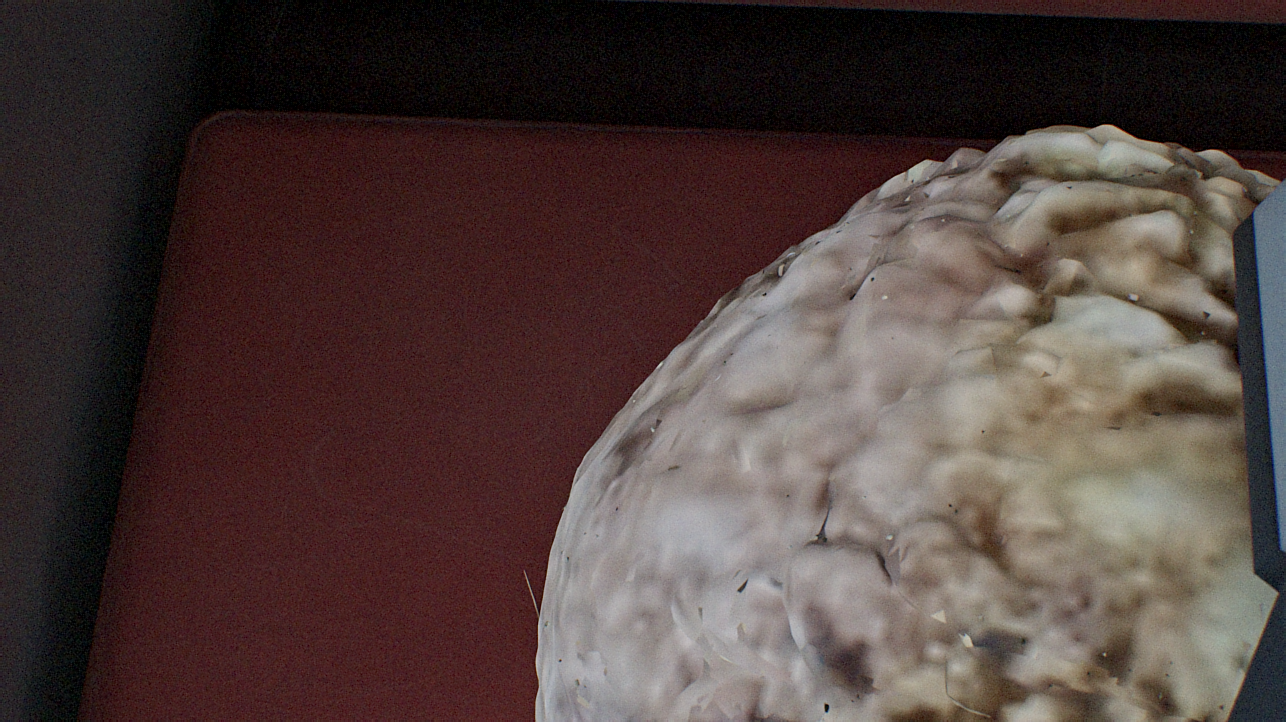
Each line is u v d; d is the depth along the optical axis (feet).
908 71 3.870
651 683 0.453
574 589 0.470
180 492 3.437
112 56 3.559
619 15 3.945
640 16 3.942
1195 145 3.784
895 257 0.467
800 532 0.438
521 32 3.942
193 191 3.671
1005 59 3.870
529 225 3.573
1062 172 0.478
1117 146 0.479
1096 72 3.850
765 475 0.449
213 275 3.585
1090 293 0.444
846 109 3.847
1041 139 0.485
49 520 3.385
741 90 3.872
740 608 0.436
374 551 3.362
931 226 0.466
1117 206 0.454
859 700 0.421
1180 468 0.418
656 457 0.468
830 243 0.484
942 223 0.466
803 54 3.894
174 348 3.546
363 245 3.573
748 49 3.904
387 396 3.464
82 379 3.495
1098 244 0.449
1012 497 0.422
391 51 3.940
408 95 3.903
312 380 3.483
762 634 0.431
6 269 3.172
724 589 0.441
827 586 0.423
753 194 3.582
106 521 3.636
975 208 0.475
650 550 0.456
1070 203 0.456
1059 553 0.412
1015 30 3.892
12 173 3.177
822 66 3.883
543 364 3.470
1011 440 0.429
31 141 3.241
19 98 3.189
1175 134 3.795
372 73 3.924
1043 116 3.821
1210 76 3.836
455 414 3.445
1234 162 0.520
